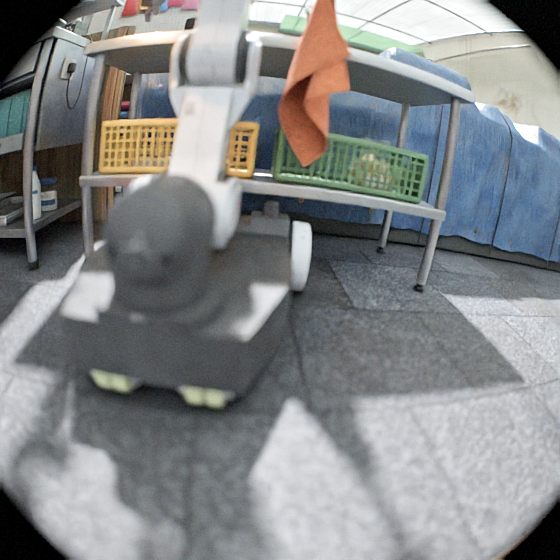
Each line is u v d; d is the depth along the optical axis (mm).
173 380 475
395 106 1370
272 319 563
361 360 723
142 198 380
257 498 387
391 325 886
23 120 693
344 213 1562
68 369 538
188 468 415
